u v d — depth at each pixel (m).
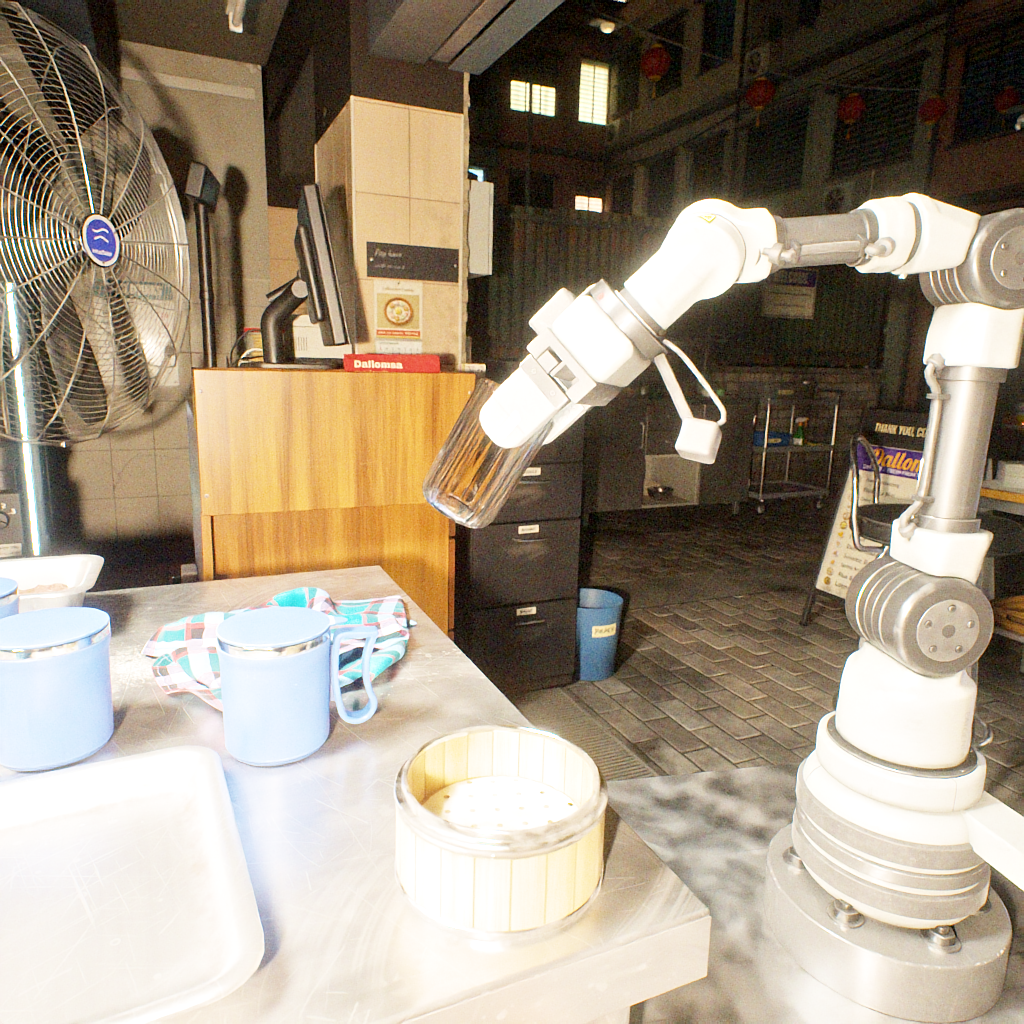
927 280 0.553
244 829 0.510
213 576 1.560
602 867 0.473
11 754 0.567
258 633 0.579
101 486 3.938
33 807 0.518
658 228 5.661
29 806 0.518
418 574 1.810
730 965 0.596
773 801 0.816
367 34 2.226
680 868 0.705
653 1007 0.556
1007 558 4.649
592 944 0.418
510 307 5.332
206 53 3.747
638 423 5.040
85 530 3.946
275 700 0.572
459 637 2.548
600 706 2.530
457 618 2.556
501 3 1.905
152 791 0.547
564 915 0.430
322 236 1.602
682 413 0.511
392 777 0.575
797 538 5.014
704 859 0.718
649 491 5.391
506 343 5.334
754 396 5.699
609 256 5.571
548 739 0.519
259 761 0.581
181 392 4.008
